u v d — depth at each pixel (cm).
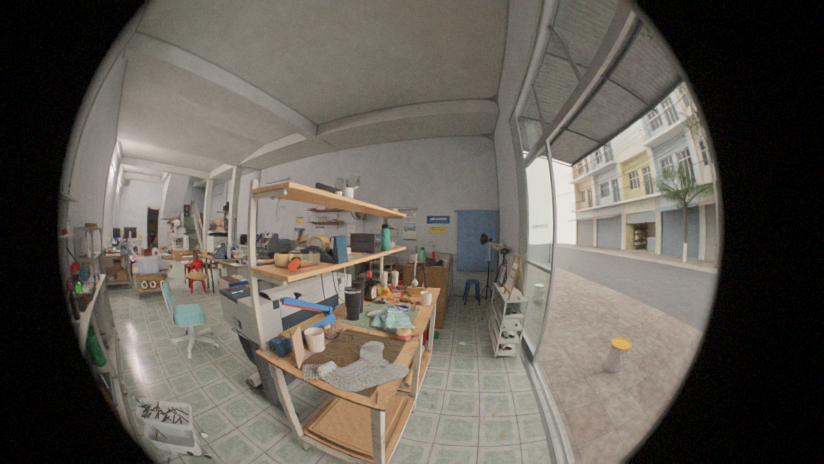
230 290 100.9
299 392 121.7
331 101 326.7
